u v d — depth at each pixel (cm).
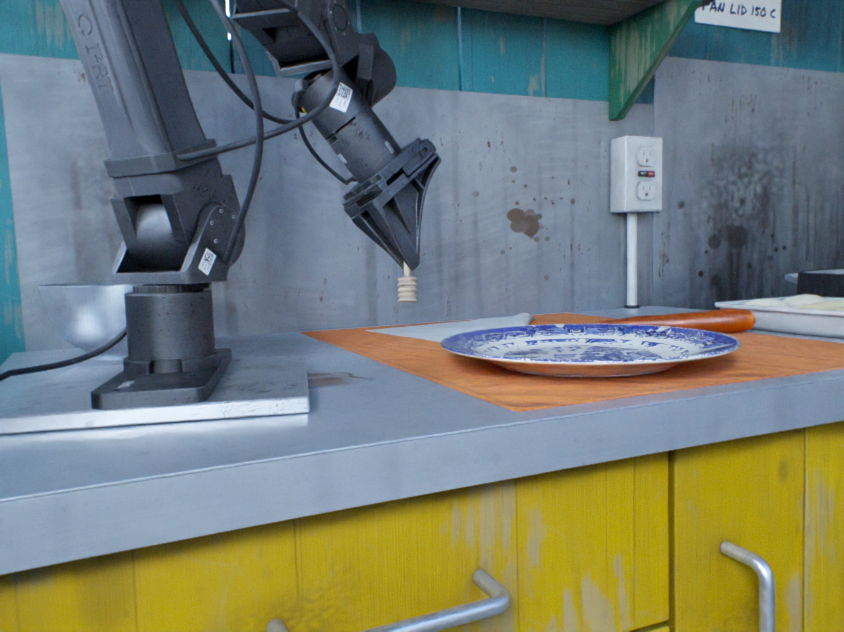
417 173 72.6
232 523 36.2
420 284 104.9
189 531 35.3
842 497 59.1
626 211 114.9
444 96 104.2
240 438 41.0
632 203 114.8
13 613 34.4
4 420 43.5
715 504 53.3
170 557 37.1
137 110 49.1
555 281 114.7
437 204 105.1
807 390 53.1
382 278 102.3
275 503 37.0
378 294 102.3
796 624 57.8
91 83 49.9
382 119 100.5
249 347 82.2
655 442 47.4
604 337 71.1
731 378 54.5
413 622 39.0
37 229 84.1
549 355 64.1
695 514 52.5
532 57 110.1
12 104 82.2
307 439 40.3
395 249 73.0
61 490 32.9
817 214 138.3
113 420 44.6
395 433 41.0
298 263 97.1
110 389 45.8
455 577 44.3
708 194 126.7
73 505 33.1
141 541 34.4
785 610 57.2
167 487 34.7
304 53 67.4
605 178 117.2
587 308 117.8
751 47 128.5
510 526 45.7
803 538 57.8
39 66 83.0
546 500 46.8
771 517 55.8
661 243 123.2
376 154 70.7
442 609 44.1
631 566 50.2
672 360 50.9
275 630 38.6
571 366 52.3
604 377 56.1
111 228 87.3
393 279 103.1
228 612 38.6
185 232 51.1
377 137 70.6
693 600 53.0
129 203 53.0
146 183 51.2
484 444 42.0
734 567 54.5
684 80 122.4
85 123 85.3
